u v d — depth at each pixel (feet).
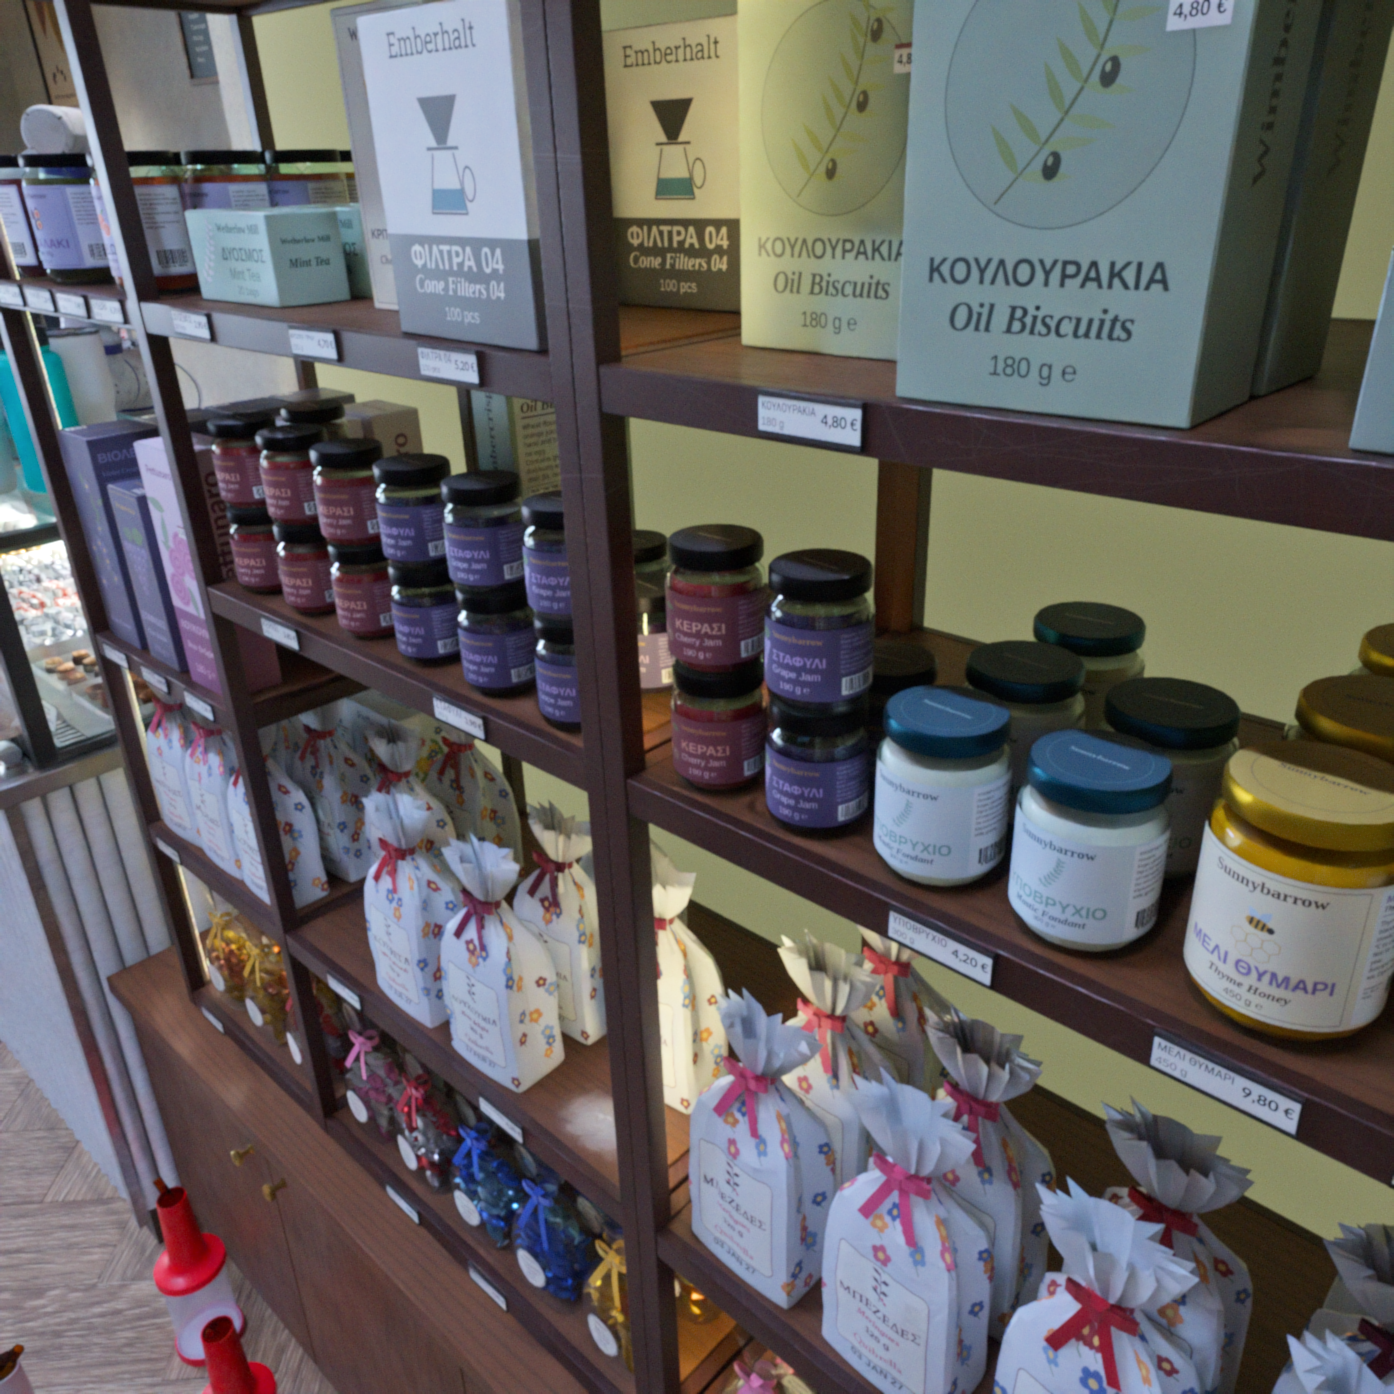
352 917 4.298
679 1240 2.972
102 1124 6.009
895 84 1.822
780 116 1.988
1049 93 1.415
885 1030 3.041
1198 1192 2.236
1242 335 1.491
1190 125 1.325
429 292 2.415
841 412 1.719
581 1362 3.643
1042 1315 2.224
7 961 6.377
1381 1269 2.103
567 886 3.496
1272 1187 2.995
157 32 12.426
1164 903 1.975
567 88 1.893
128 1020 5.823
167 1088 5.670
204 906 5.952
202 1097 5.251
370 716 4.644
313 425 3.284
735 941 4.086
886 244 1.923
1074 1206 2.185
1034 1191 2.625
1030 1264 2.699
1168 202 1.366
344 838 4.417
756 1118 2.669
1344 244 1.650
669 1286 3.119
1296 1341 1.910
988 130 1.478
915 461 1.667
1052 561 2.829
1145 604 2.701
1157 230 1.384
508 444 3.333
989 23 1.435
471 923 3.366
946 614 3.098
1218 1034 1.685
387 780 4.059
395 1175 4.331
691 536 2.212
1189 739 1.886
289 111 4.448
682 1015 3.201
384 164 2.382
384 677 3.026
